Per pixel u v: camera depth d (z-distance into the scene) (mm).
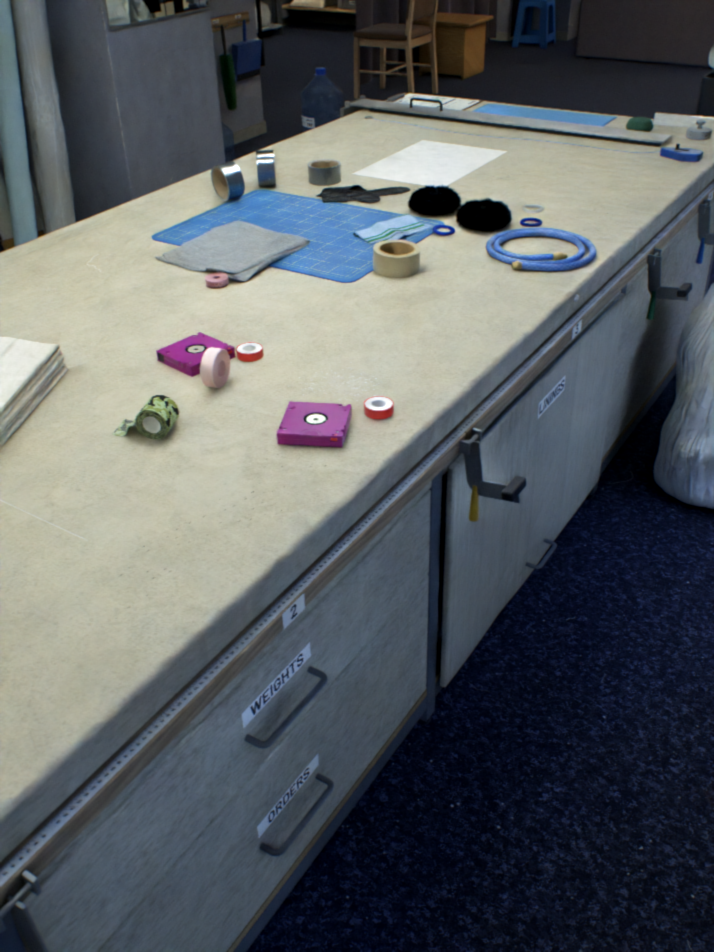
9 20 3917
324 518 1321
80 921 1139
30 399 1593
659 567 2485
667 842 1804
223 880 1431
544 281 2007
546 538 2367
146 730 1078
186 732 1223
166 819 1240
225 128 6096
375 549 1556
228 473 1419
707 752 1978
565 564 2506
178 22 4359
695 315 2596
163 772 1201
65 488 1397
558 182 2587
